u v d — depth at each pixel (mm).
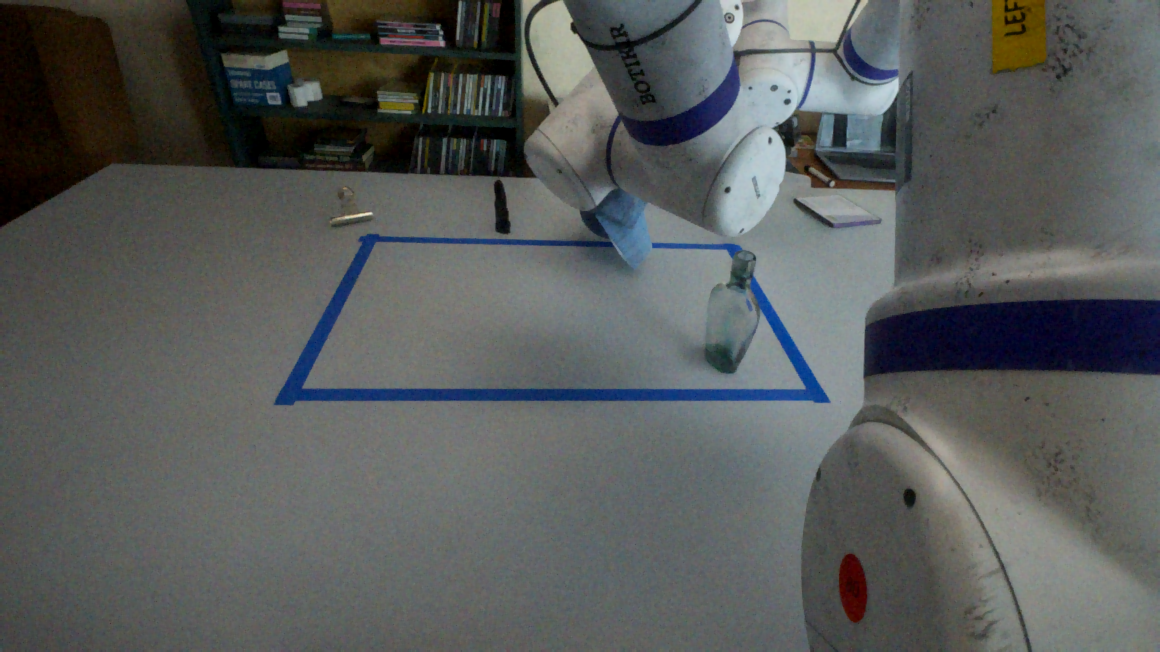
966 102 271
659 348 832
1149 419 208
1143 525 204
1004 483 223
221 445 634
